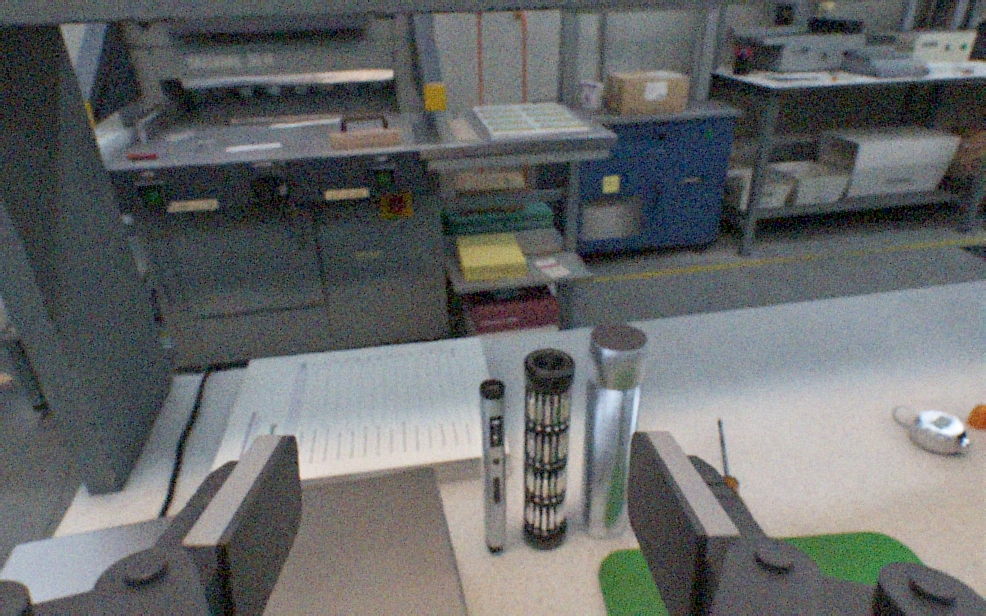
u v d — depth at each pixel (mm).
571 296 2369
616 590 477
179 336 2162
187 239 1994
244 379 697
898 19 3278
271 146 1744
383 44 2095
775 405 685
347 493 456
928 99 3858
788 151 3834
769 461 606
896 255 3202
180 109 2213
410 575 392
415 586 384
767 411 675
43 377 517
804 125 3773
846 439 632
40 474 1870
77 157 567
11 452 1962
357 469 565
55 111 536
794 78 2889
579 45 3291
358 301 2235
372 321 2284
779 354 776
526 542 524
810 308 882
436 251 2204
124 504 571
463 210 2545
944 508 549
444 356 732
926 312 865
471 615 465
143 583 78
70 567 402
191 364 2221
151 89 2021
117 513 561
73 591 386
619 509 511
